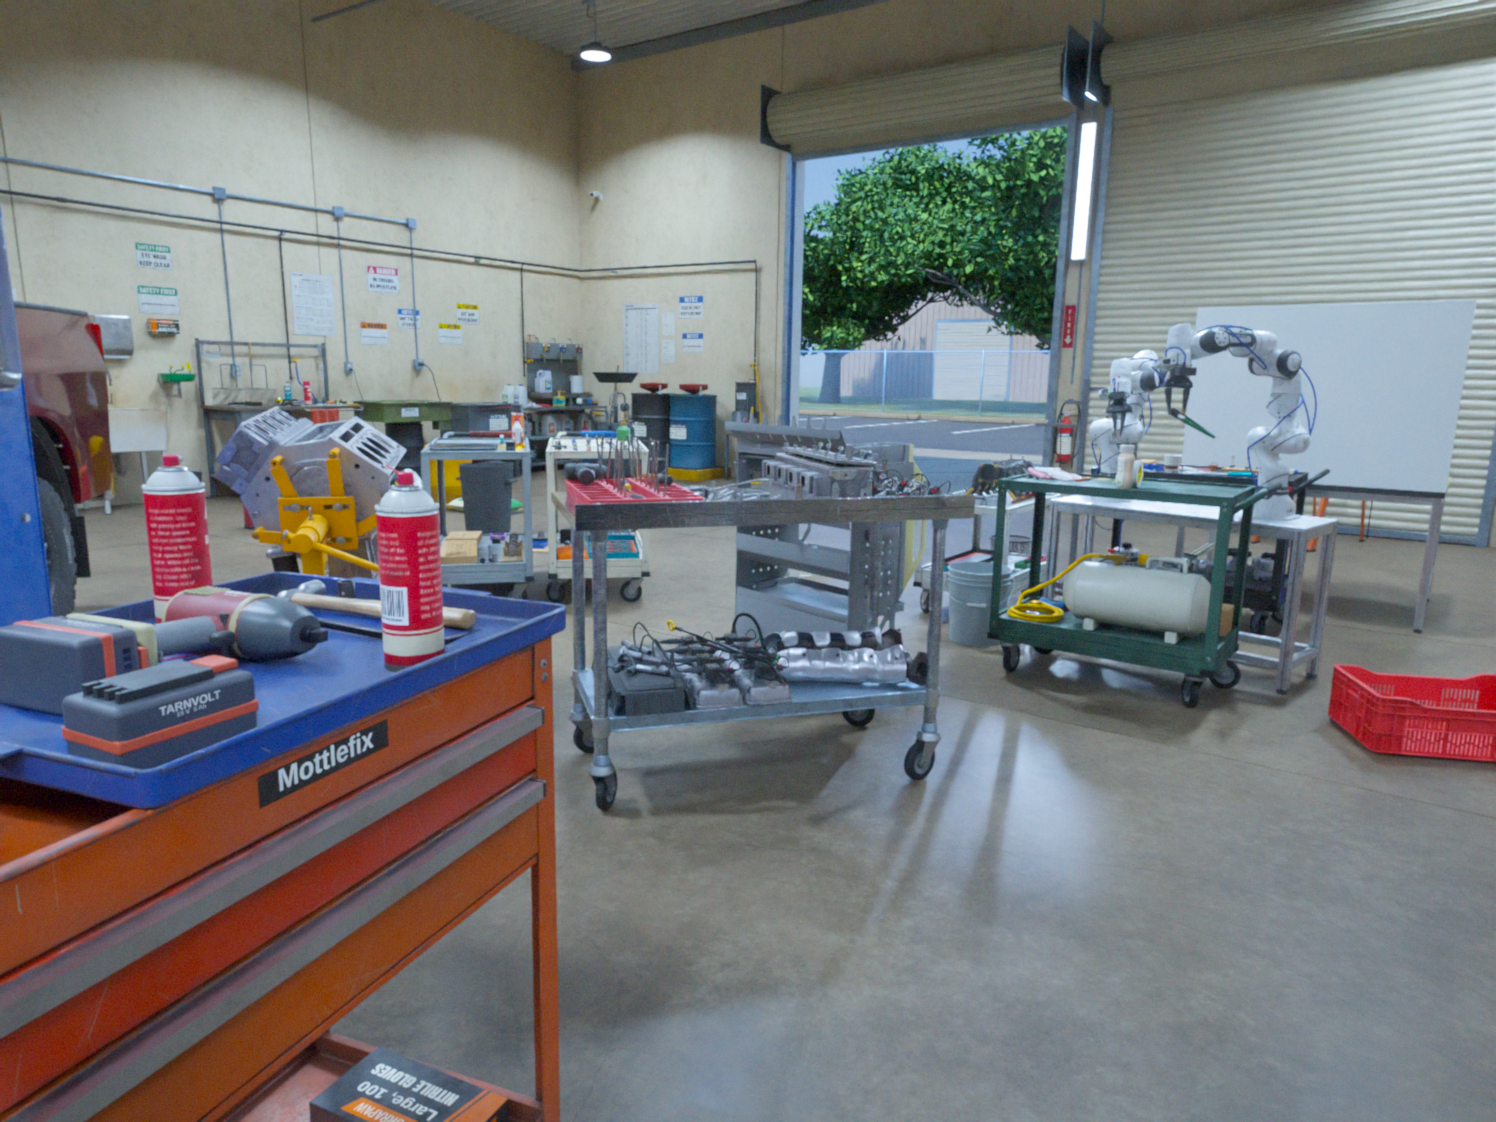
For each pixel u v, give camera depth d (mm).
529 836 1278
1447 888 2601
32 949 703
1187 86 8574
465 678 1128
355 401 10449
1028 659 4573
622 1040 1950
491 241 11909
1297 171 8208
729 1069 1874
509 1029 1978
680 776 3199
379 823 1013
